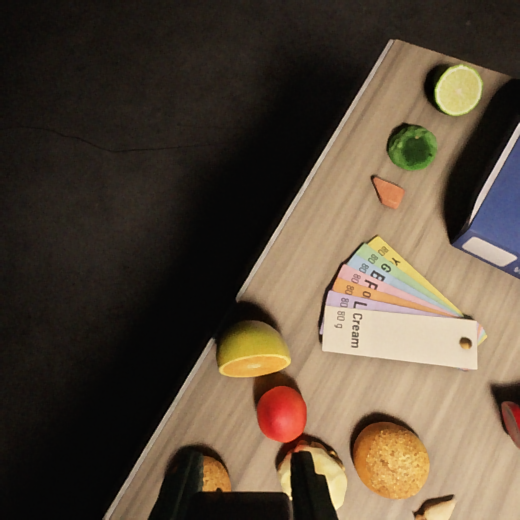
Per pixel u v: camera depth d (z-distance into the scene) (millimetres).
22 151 1761
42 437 1391
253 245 1475
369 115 547
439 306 456
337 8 1724
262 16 1774
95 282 1528
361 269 481
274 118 1615
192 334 1414
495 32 1575
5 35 1984
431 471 418
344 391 453
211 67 1736
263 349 403
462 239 452
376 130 539
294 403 417
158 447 466
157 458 462
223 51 1751
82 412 1394
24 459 1378
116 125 1724
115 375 1414
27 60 1913
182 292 1464
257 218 1503
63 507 1315
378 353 445
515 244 413
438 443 424
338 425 444
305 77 1649
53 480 1344
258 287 502
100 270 1539
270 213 1501
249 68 1704
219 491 125
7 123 1820
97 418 1381
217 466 432
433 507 401
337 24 1700
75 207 1637
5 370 1482
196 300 1448
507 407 398
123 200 1613
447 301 459
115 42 1861
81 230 1602
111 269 1534
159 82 1756
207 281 1462
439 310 453
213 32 1790
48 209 1654
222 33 1781
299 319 483
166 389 1373
